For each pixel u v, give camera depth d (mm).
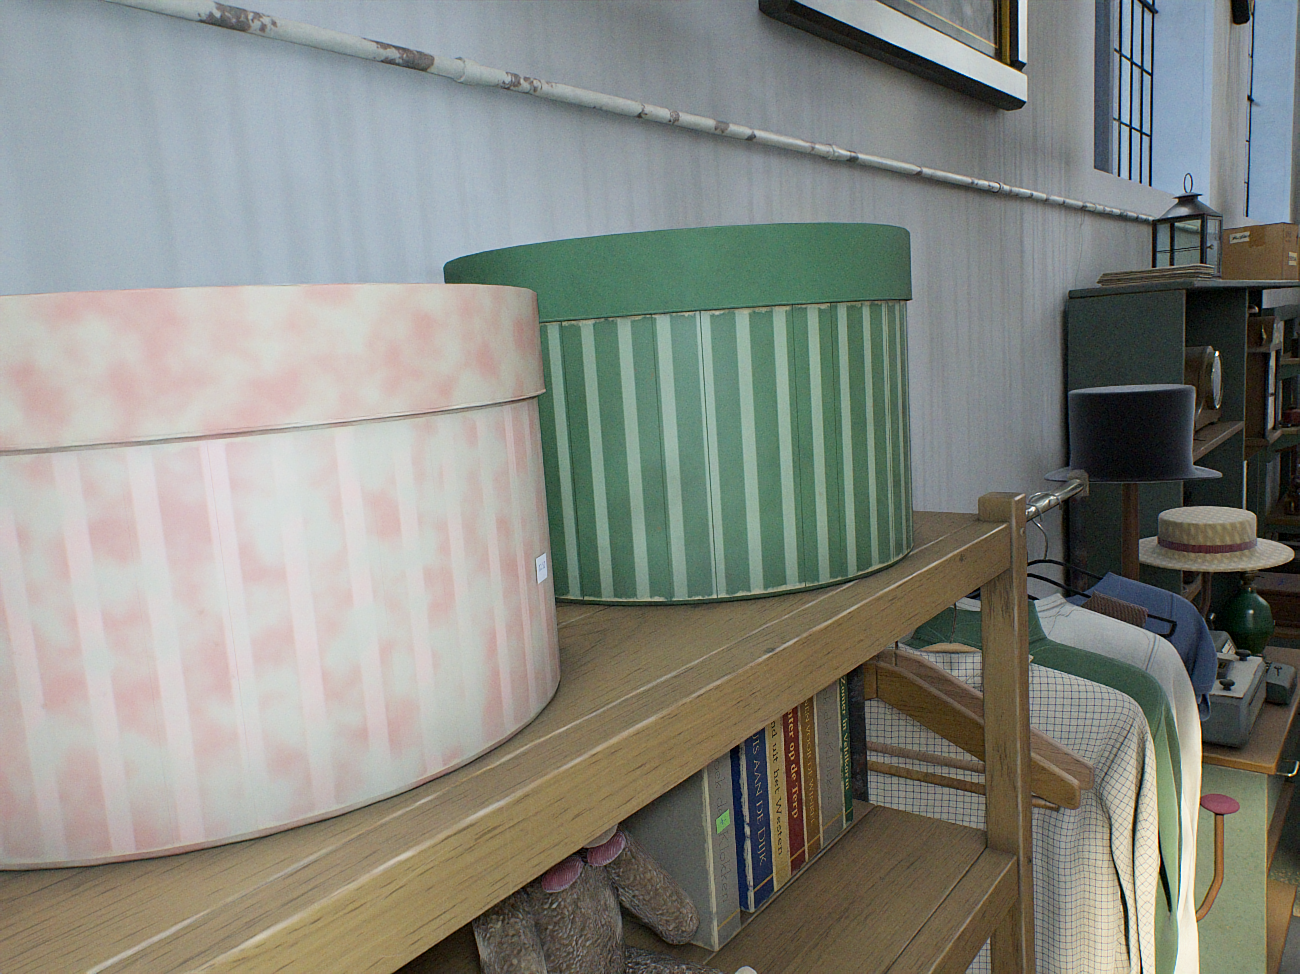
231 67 756
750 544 662
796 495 667
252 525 366
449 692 421
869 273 680
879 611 666
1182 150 3872
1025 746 907
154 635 359
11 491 347
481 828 389
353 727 392
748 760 830
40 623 353
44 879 362
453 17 920
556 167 1033
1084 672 1352
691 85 1212
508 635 453
